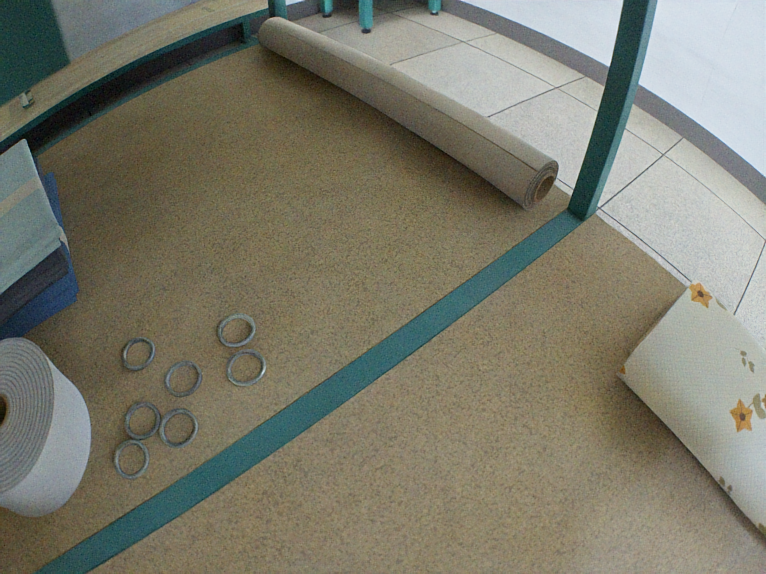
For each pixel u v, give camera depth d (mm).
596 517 501
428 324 670
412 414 591
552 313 679
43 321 674
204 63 1193
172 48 1238
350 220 792
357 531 505
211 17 1302
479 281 715
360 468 550
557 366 627
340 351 646
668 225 1080
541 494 524
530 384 613
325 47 1007
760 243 1060
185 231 785
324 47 1008
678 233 1064
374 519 513
